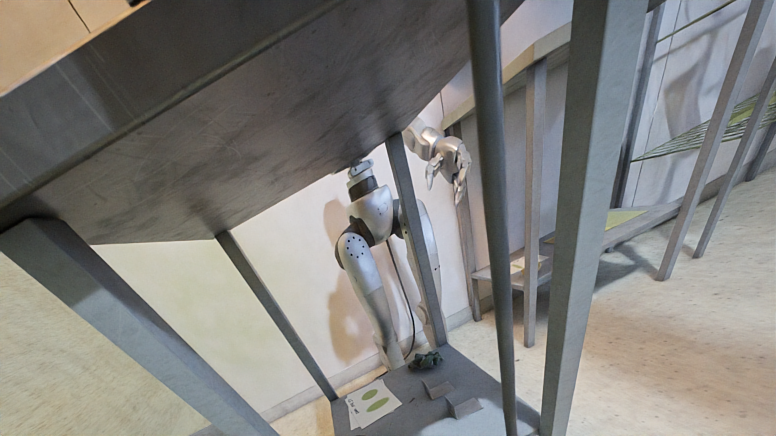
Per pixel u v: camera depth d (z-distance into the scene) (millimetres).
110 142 145
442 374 780
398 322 1472
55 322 753
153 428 894
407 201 629
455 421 623
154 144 166
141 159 173
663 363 854
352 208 719
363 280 771
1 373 593
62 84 129
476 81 106
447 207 1192
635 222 1031
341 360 1527
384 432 696
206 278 1126
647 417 750
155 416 924
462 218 1194
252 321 1277
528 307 1050
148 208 254
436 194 1151
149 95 138
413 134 690
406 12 173
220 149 217
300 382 1546
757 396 677
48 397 656
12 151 138
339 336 1435
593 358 987
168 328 243
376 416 757
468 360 779
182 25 128
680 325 936
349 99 259
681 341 887
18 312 679
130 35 126
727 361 775
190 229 414
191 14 127
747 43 712
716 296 966
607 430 769
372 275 775
